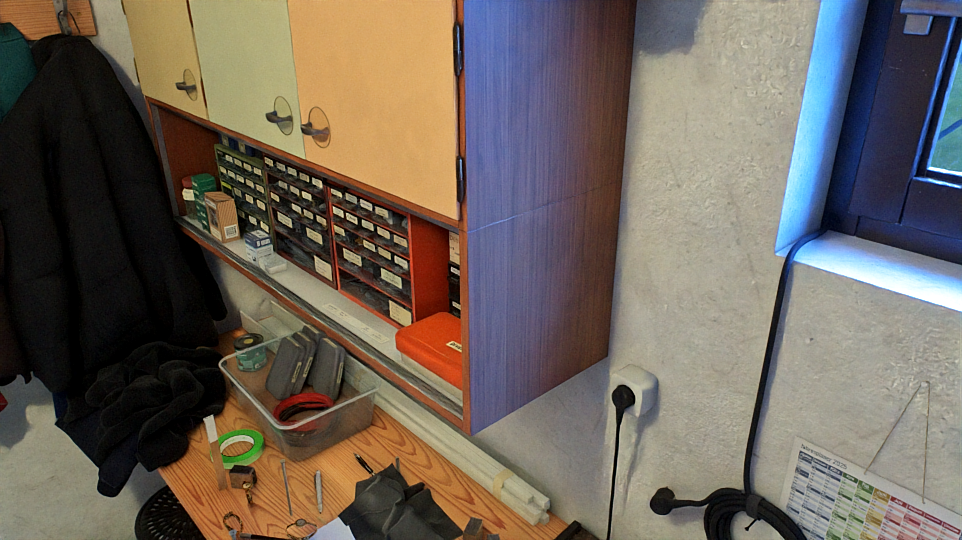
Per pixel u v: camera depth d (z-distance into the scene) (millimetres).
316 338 1870
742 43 889
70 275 1684
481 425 1042
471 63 811
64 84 1573
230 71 1271
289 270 1526
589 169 1028
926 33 833
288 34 1073
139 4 1523
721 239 995
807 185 946
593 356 1199
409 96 888
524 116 899
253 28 1154
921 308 821
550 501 1493
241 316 2199
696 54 940
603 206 1082
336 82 1010
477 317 959
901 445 887
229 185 1709
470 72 814
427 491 1524
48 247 1584
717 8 900
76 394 1765
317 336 1867
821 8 810
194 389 1750
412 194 948
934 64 844
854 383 909
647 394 1148
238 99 1281
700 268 1036
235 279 2190
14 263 1557
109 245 1633
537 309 1047
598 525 1394
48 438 1948
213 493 1546
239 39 1205
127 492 2163
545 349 1094
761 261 958
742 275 986
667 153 1020
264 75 1174
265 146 1271
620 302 1175
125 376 1796
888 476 912
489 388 1027
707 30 919
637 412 1156
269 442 1704
